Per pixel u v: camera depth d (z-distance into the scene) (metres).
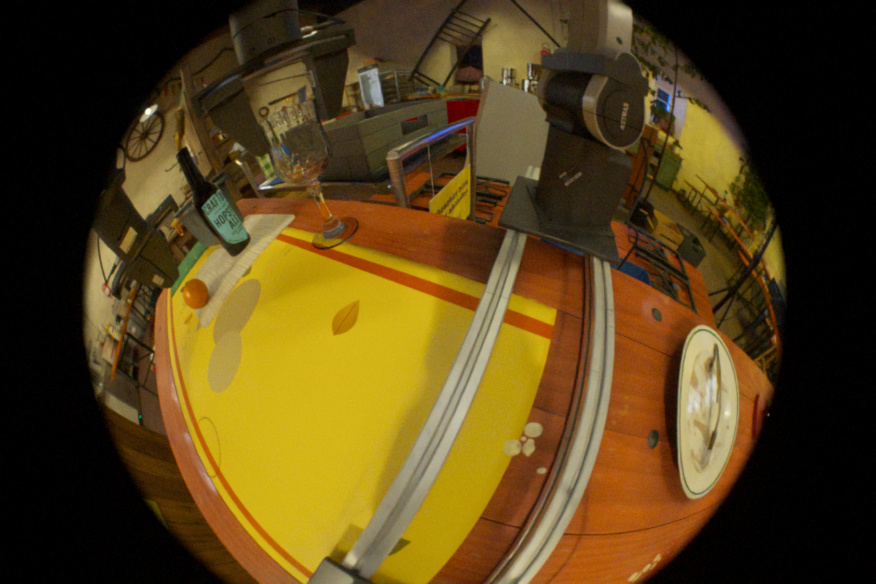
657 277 0.641
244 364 0.154
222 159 0.755
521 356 0.142
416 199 1.065
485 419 0.121
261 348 0.163
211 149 0.622
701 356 0.092
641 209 1.220
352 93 3.666
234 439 0.109
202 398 0.129
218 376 0.146
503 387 0.131
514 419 0.118
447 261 0.200
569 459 0.083
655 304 0.147
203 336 0.178
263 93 2.083
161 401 0.112
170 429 0.092
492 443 0.111
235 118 0.071
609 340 0.118
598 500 0.070
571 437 0.094
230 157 0.834
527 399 0.124
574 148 0.121
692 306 0.518
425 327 0.163
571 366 0.132
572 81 0.080
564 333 0.147
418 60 2.574
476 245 0.209
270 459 0.104
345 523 0.081
